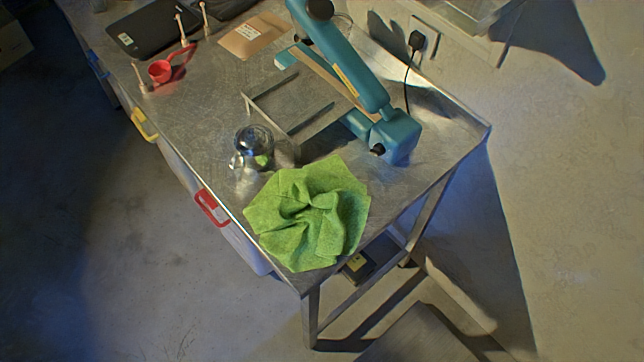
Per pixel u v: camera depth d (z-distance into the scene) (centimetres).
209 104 112.3
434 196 126.8
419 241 166.6
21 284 173.1
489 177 113.5
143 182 200.1
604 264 96.2
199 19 126.6
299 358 160.1
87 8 135.0
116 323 165.9
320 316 168.5
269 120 100.8
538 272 118.7
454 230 142.3
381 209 96.5
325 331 165.4
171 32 123.7
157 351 160.6
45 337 161.8
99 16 132.5
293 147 105.2
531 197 104.8
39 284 173.4
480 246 135.3
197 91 114.7
